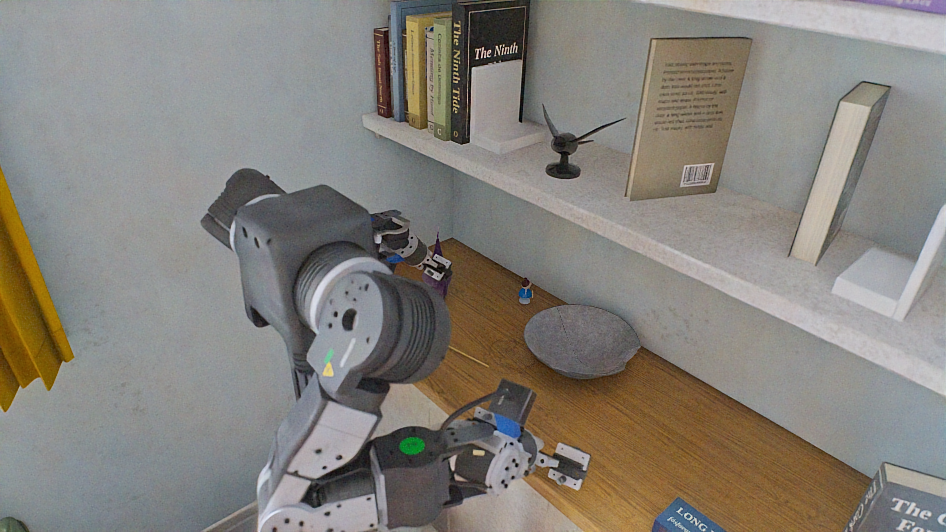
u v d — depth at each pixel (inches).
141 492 50.74
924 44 20.12
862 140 26.97
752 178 37.00
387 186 55.18
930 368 23.41
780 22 23.53
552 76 46.40
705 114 34.46
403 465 24.04
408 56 44.75
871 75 30.18
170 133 40.59
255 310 29.37
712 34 35.86
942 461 33.52
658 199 36.57
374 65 49.05
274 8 41.77
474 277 56.72
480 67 41.60
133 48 36.92
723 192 37.76
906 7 21.45
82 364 42.90
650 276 45.65
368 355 20.63
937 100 28.33
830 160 27.75
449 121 44.05
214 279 47.35
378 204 55.35
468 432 25.82
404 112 48.07
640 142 34.25
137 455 49.03
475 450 25.88
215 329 49.25
